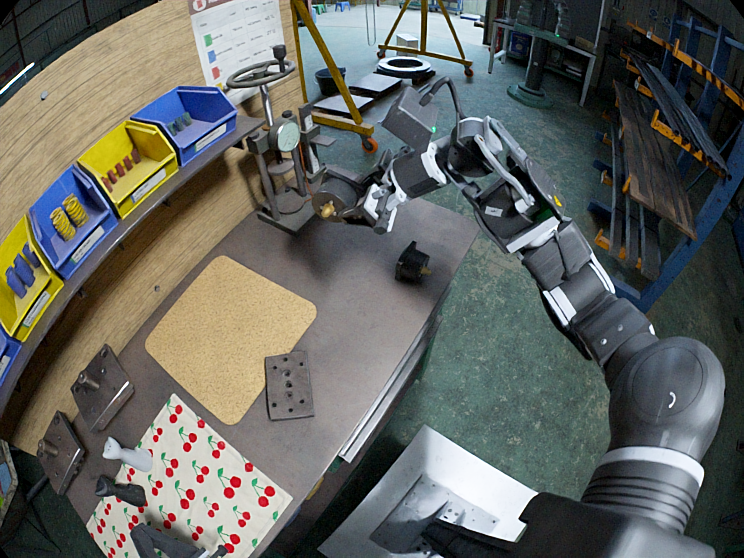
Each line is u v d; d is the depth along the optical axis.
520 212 0.345
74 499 0.358
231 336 0.585
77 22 4.278
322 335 0.588
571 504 0.158
